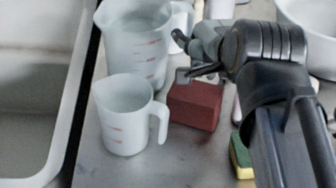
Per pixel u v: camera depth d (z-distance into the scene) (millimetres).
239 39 634
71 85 1045
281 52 629
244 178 879
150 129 942
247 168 863
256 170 578
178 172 889
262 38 629
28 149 1386
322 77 1013
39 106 1449
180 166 896
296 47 631
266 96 578
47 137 1409
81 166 894
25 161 1363
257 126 570
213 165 898
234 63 641
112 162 900
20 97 1433
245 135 605
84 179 879
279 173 523
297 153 537
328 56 965
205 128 936
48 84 1399
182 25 1015
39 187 907
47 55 1341
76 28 1282
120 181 877
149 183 876
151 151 914
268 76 591
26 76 1387
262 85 588
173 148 918
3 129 1423
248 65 614
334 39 919
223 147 921
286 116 538
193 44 804
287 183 516
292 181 517
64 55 1338
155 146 920
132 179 880
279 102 573
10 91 1422
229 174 888
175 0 1126
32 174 1340
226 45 684
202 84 933
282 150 538
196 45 797
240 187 873
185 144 924
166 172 889
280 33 634
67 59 1345
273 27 636
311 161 482
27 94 1425
